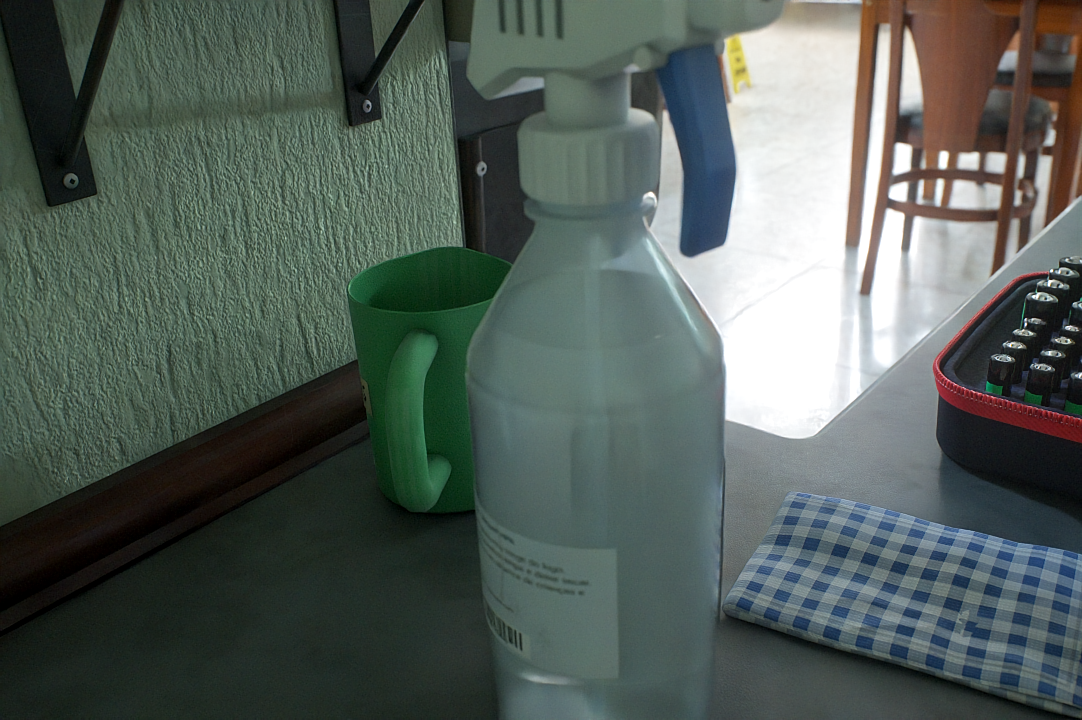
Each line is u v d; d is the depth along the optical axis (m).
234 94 0.442
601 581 0.273
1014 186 2.578
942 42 2.509
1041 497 0.434
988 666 0.340
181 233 0.438
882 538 0.402
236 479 0.464
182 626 0.385
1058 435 0.417
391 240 0.533
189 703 0.348
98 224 0.408
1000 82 3.146
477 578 0.403
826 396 2.320
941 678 0.341
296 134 0.472
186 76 0.422
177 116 0.424
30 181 0.384
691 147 0.225
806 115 4.891
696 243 0.234
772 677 0.346
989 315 0.509
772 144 4.417
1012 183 2.575
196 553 0.427
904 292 2.850
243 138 0.450
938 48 2.523
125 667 0.366
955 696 0.334
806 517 0.414
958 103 2.558
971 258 3.064
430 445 0.427
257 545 0.430
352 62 0.483
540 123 0.255
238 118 0.446
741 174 4.012
